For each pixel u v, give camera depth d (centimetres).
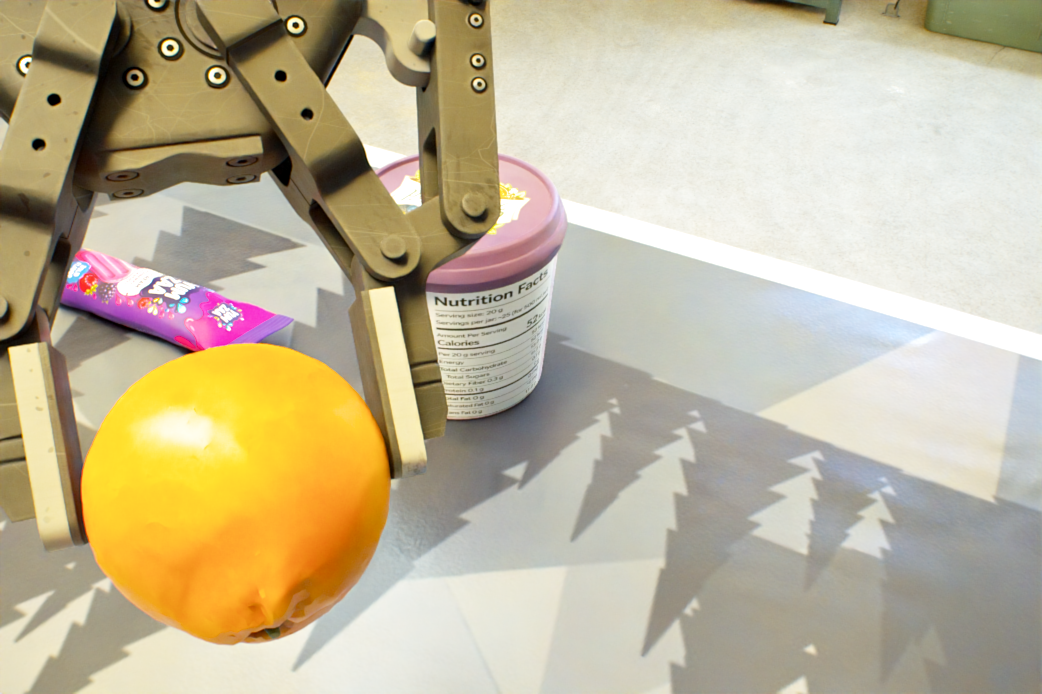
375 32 21.7
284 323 59.2
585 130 237.0
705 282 65.4
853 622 45.1
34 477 17.6
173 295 58.2
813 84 258.7
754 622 45.1
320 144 19.2
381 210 19.9
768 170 223.3
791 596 46.2
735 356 59.6
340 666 43.1
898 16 296.6
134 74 18.9
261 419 16.9
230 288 64.4
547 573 47.1
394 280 20.1
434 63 20.9
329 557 17.5
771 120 242.3
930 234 203.8
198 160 19.6
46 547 17.6
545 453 53.2
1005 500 50.8
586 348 60.0
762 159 227.2
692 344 60.4
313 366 18.5
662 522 49.6
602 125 239.1
